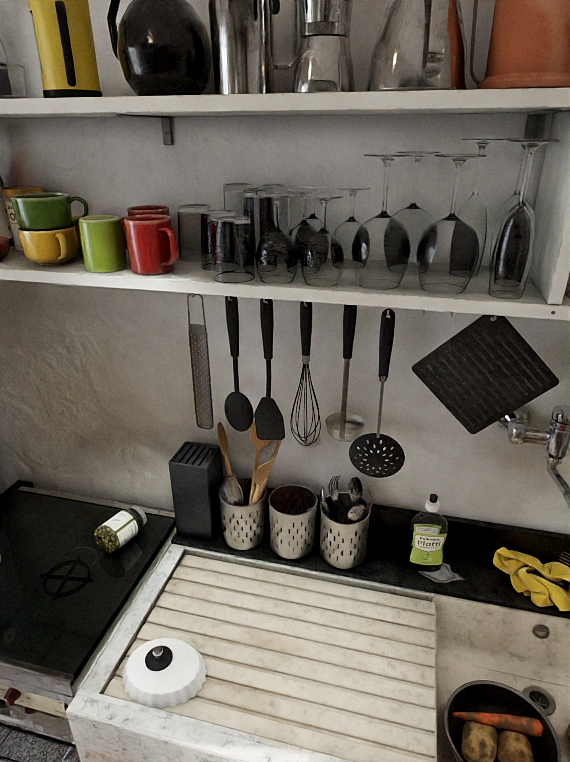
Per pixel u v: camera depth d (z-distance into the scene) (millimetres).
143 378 1305
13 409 1461
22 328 1332
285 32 913
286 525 1208
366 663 1037
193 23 813
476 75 871
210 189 1062
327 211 1024
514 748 947
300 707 958
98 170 1103
